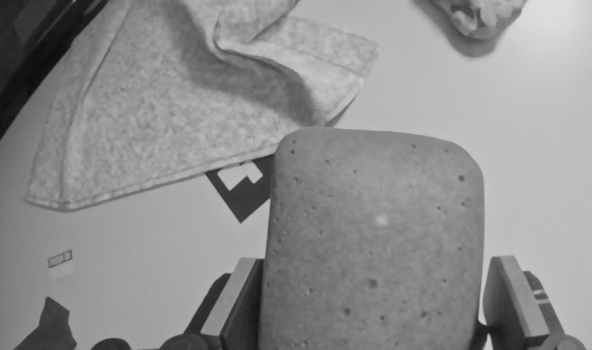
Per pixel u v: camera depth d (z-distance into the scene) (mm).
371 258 99
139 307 363
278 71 382
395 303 94
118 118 432
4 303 427
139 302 364
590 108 294
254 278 107
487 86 329
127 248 385
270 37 401
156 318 355
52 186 440
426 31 360
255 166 369
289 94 376
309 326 96
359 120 354
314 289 99
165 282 362
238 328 92
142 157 405
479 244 102
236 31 384
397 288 95
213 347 84
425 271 97
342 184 108
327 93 348
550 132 302
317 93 344
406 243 100
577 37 314
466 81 336
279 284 103
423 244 99
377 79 360
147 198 394
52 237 423
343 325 94
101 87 458
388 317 93
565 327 254
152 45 450
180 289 356
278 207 111
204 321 94
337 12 393
